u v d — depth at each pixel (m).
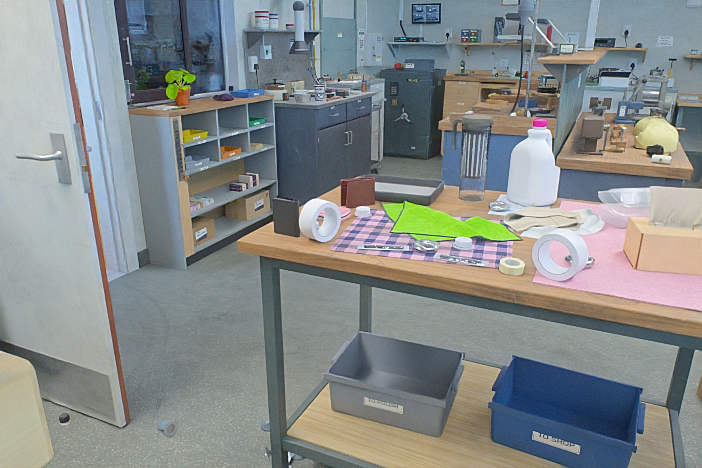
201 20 3.838
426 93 6.232
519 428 1.635
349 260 1.350
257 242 1.461
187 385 2.313
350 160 4.745
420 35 6.691
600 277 1.244
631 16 5.753
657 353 2.555
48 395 2.189
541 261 1.248
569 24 6.012
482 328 2.770
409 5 6.655
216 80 4.073
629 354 2.546
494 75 6.323
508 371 1.822
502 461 1.626
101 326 1.912
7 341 2.194
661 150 2.847
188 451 1.946
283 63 4.624
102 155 3.164
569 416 1.812
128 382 2.332
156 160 3.258
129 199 3.317
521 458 1.638
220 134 3.619
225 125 3.897
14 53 1.676
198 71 3.884
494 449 1.674
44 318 2.040
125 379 2.353
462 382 1.997
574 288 1.191
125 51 3.213
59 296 1.960
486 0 6.283
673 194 1.273
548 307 1.176
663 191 1.275
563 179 2.824
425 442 1.702
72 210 1.788
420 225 1.571
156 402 2.206
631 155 2.836
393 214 1.675
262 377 2.369
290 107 4.116
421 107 6.306
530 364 1.866
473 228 1.478
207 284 3.252
